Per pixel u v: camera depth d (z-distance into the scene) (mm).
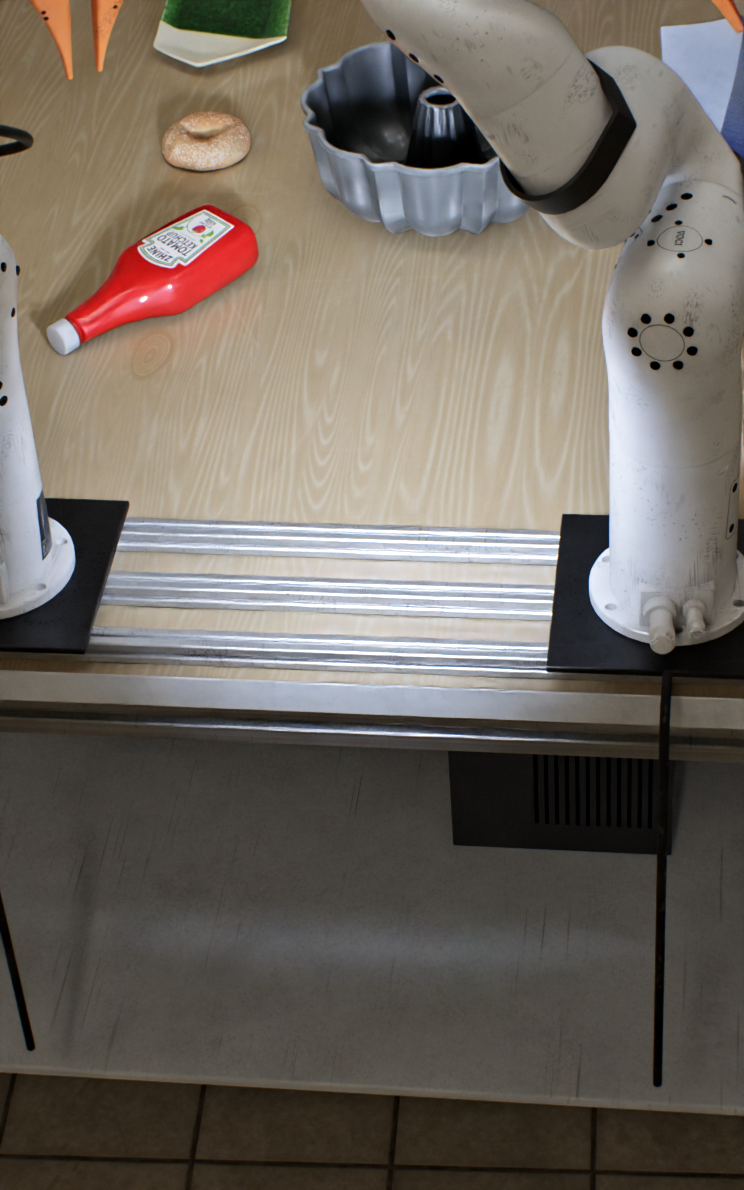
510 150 1699
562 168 1694
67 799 2643
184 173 2500
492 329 2275
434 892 2518
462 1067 2354
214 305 2327
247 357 2264
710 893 2496
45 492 2136
